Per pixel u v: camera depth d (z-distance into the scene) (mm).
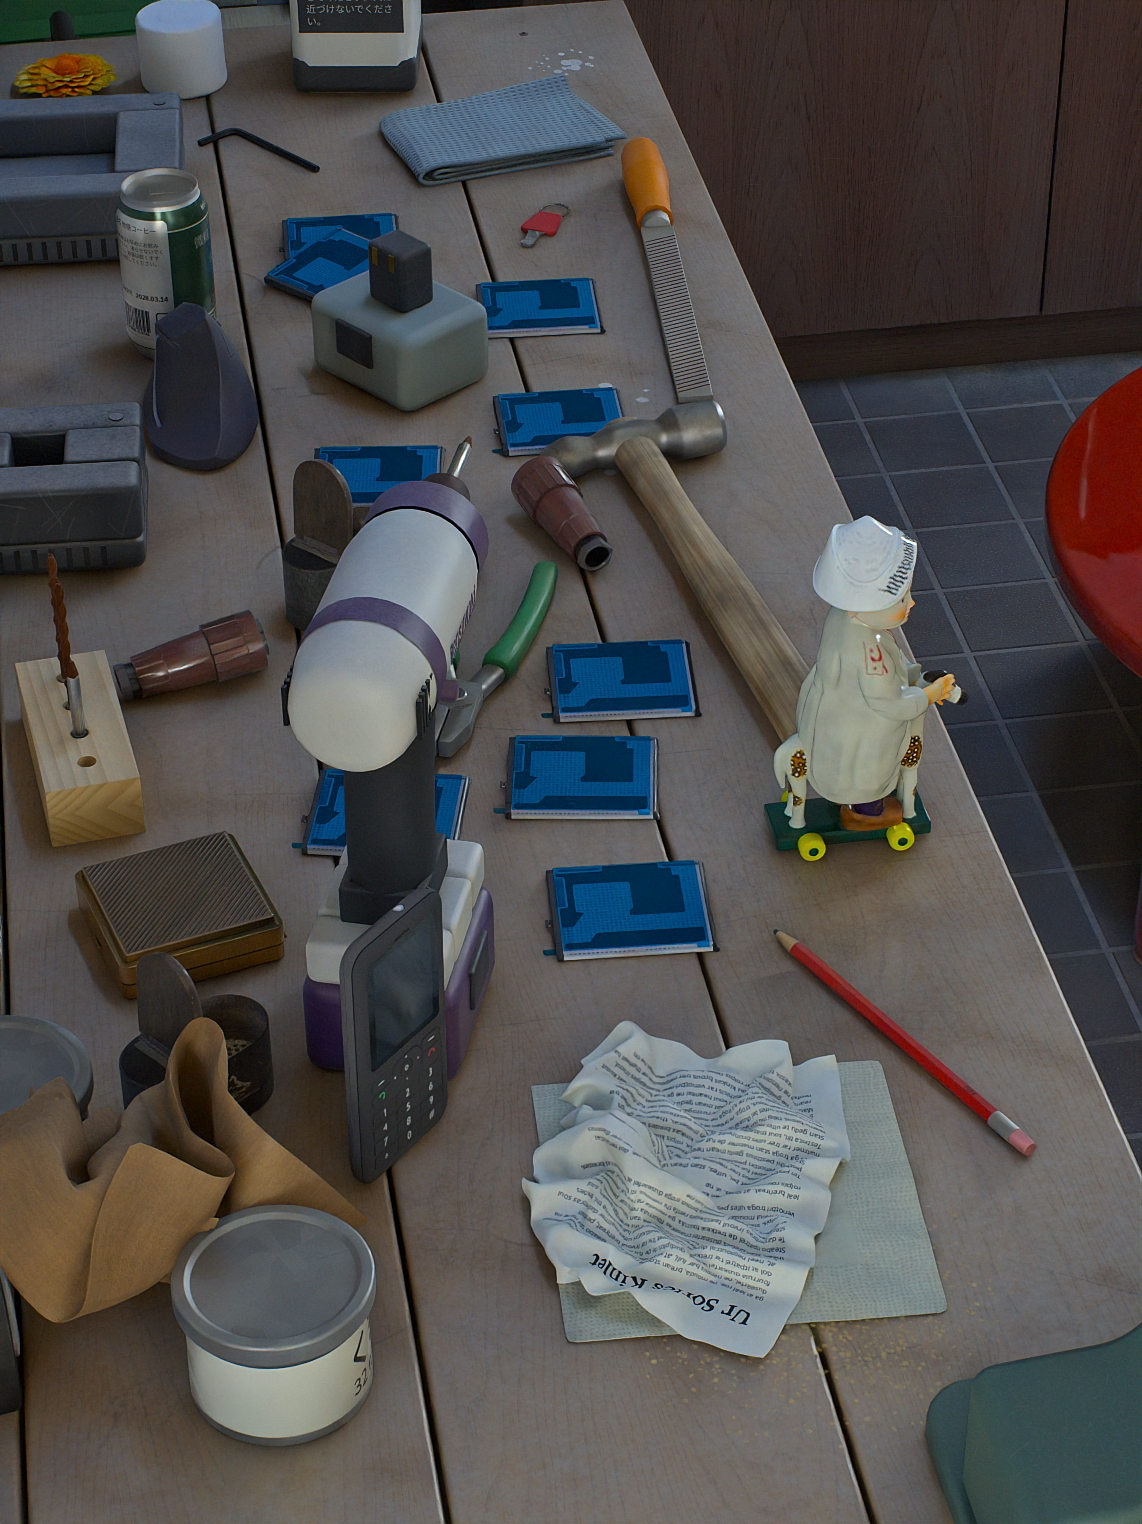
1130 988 2755
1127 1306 1269
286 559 1646
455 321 1830
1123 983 2763
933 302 3524
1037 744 3044
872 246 3471
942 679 1461
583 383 1866
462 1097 1372
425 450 1796
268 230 2027
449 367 1839
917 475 3441
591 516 1710
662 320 1909
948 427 3522
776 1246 1289
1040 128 3421
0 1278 1207
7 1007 1441
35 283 1972
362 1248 1220
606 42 2256
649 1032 1405
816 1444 1213
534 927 1464
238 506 1760
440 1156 1342
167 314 1821
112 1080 1382
